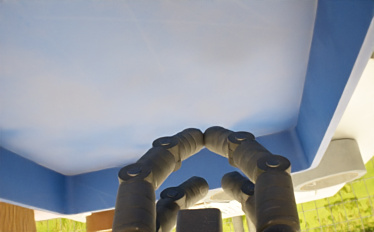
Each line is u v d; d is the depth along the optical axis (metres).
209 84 0.269
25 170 0.349
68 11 0.175
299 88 0.298
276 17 0.205
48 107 0.264
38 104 0.257
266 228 0.139
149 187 0.174
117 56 0.218
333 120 0.242
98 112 0.284
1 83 0.224
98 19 0.185
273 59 0.248
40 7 0.169
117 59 0.221
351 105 0.360
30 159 0.359
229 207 0.831
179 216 0.109
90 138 0.331
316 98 0.265
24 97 0.245
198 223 0.105
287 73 0.270
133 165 0.189
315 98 0.268
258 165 0.177
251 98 0.302
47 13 0.174
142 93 0.267
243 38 0.220
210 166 0.397
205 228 0.103
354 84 0.193
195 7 0.188
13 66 0.209
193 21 0.198
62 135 0.315
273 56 0.245
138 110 0.292
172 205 0.217
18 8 0.167
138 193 0.166
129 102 0.277
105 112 0.286
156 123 0.321
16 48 0.194
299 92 0.305
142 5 0.180
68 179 0.425
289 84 0.288
